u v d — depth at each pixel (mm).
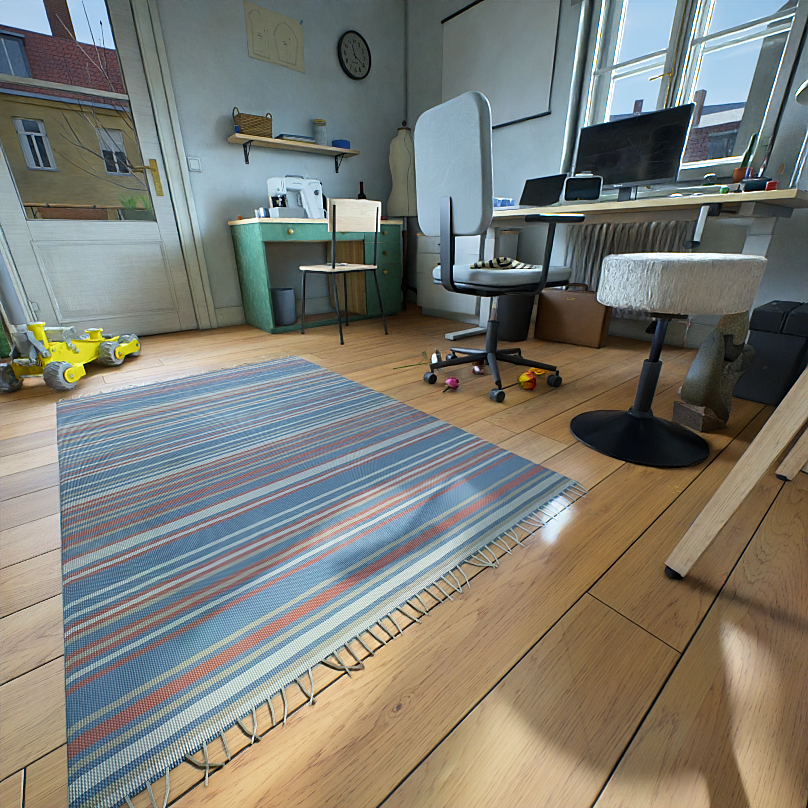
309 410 1537
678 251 2230
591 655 628
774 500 990
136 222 2597
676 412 1402
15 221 2255
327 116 3150
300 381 1858
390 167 3325
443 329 2910
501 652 635
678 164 1888
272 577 776
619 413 1320
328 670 612
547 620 687
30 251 2329
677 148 1878
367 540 868
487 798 469
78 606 719
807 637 651
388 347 2443
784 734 525
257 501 1003
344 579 769
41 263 2374
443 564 802
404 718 550
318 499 1007
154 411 1548
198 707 561
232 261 3030
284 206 2977
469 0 2853
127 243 2602
